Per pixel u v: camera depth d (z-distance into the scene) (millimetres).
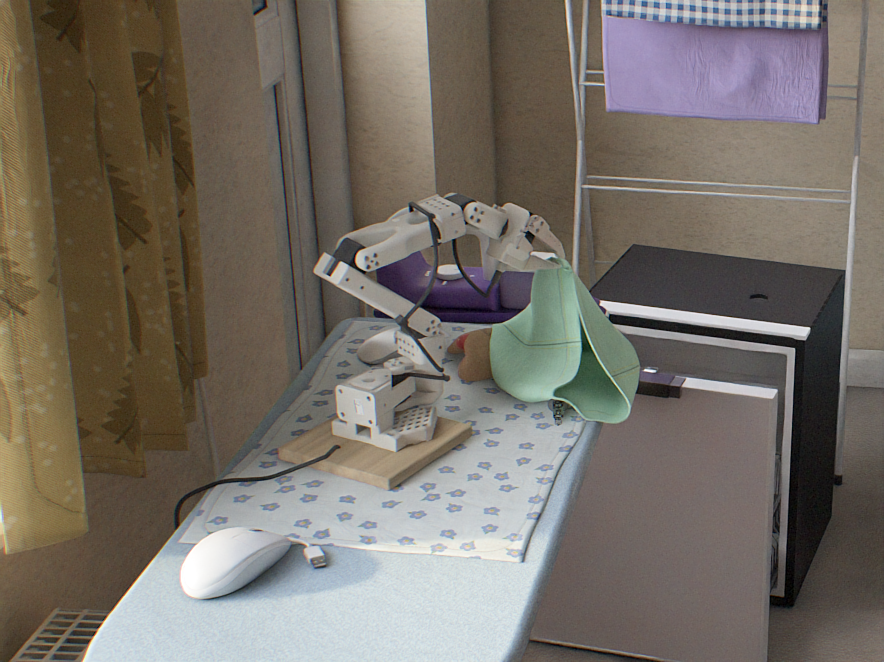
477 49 3663
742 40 3340
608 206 3946
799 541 3148
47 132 1602
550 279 1971
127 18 1677
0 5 1431
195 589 1549
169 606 1544
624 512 2881
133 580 2023
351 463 1775
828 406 3274
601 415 1946
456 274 2208
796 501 3074
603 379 2027
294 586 1583
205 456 2222
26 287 1521
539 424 1911
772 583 3128
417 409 1860
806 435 3074
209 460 2237
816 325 3029
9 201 1487
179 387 1767
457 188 3543
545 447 1860
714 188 3920
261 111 2358
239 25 2262
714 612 2923
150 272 1713
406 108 3293
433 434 1844
